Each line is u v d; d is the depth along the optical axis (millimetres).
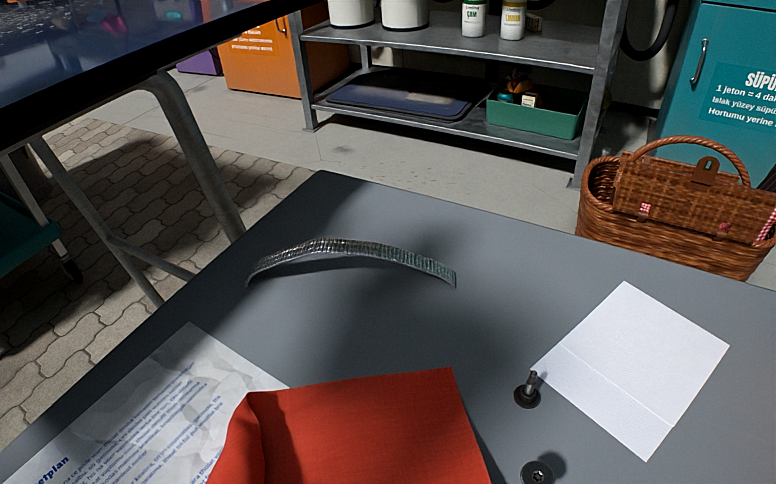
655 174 971
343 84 2082
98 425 273
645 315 314
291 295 357
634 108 2010
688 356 283
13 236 1188
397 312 337
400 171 1673
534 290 344
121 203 1651
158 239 1456
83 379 302
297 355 312
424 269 341
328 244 343
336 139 1908
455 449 247
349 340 320
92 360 1080
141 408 283
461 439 251
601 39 1203
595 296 334
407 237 403
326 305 347
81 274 1288
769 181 1015
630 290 334
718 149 1011
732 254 1016
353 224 422
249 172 1748
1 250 1139
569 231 1352
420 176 1638
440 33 1615
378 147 1827
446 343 312
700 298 323
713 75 1306
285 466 249
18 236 1186
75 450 260
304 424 269
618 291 334
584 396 271
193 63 2729
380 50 2381
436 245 392
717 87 1319
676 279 341
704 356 282
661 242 1097
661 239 1092
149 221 1542
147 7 350
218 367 307
